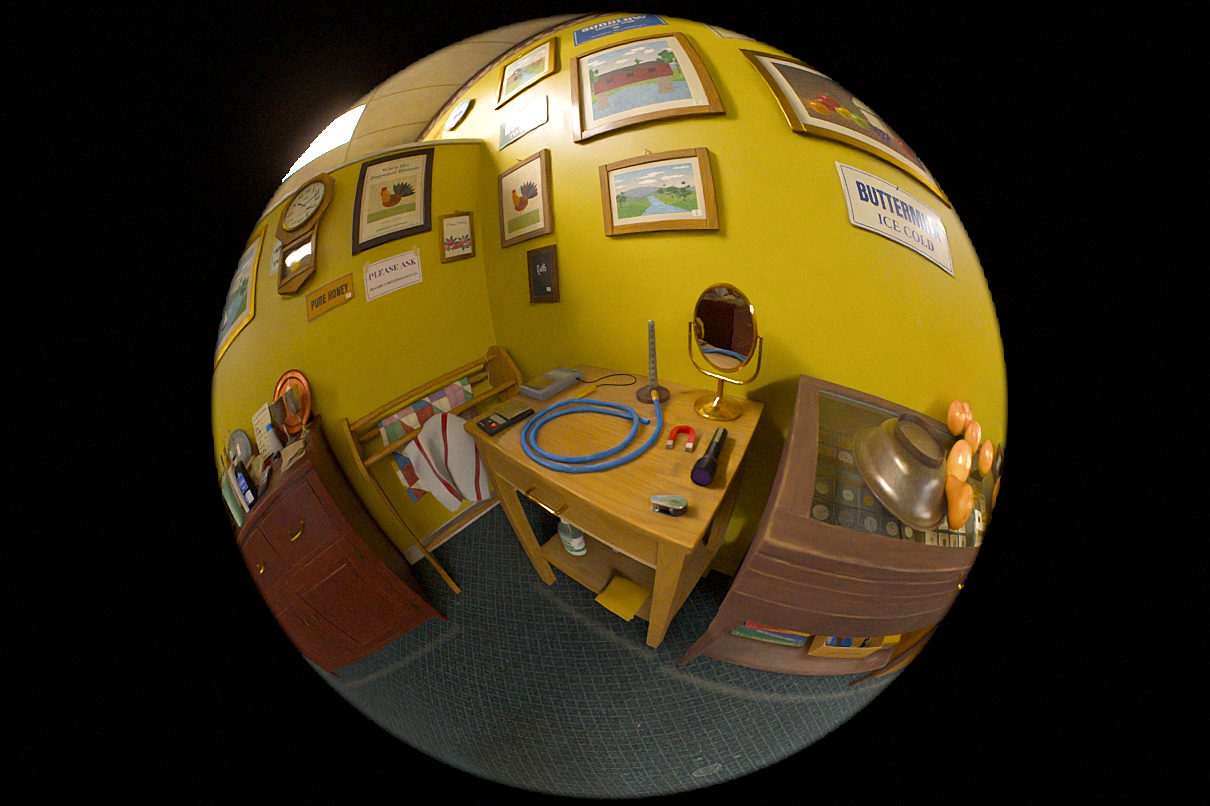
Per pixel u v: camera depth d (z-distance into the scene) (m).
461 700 0.397
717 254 0.552
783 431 0.632
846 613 0.160
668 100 0.342
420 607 0.656
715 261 0.563
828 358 0.487
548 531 1.286
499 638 0.744
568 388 0.785
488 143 0.723
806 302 0.472
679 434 0.552
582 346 0.936
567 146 0.587
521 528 0.818
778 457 0.667
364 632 0.390
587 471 0.471
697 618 0.809
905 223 0.173
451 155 0.675
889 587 0.113
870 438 0.282
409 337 0.901
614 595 0.759
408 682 0.363
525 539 0.841
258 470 0.205
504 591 0.964
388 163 0.447
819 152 0.237
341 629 0.289
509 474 0.626
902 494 0.176
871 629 0.125
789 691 0.339
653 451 0.513
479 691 0.475
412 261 0.799
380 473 0.879
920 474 0.156
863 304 0.375
